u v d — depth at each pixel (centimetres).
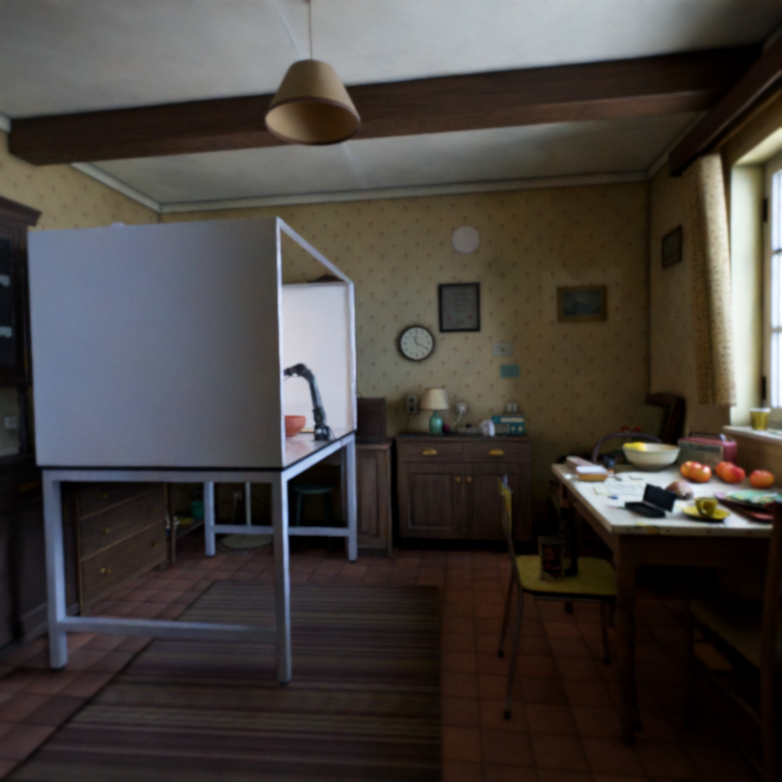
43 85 245.2
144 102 261.9
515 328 380.3
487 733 178.3
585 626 251.9
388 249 391.4
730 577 260.7
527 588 187.5
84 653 235.4
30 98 256.3
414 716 186.8
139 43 215.9
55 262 212.0
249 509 389.9
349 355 343.7
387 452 350.3
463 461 352.6
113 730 182.3
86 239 209.8
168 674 216.2
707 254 252.7
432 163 344.3
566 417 377.5
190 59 227.3
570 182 369.4
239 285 201.7
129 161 332.4
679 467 257.9
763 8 201.7
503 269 380.1
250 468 204.4
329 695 199.9
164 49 220.1
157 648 237.3
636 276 367.4
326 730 180.3
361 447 350.2
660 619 257.5
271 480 204.4
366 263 394.1
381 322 394.1
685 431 310.9
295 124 194.8
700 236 259.2
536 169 357.7
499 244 379.8
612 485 218.8
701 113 280.5
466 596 288.2
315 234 398.9
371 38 215.4
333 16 201.8
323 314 345.1
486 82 240.8
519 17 204.3
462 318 384.9
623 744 171.9
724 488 210.9
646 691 200.0
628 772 159.8
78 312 211.4
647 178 361.9
